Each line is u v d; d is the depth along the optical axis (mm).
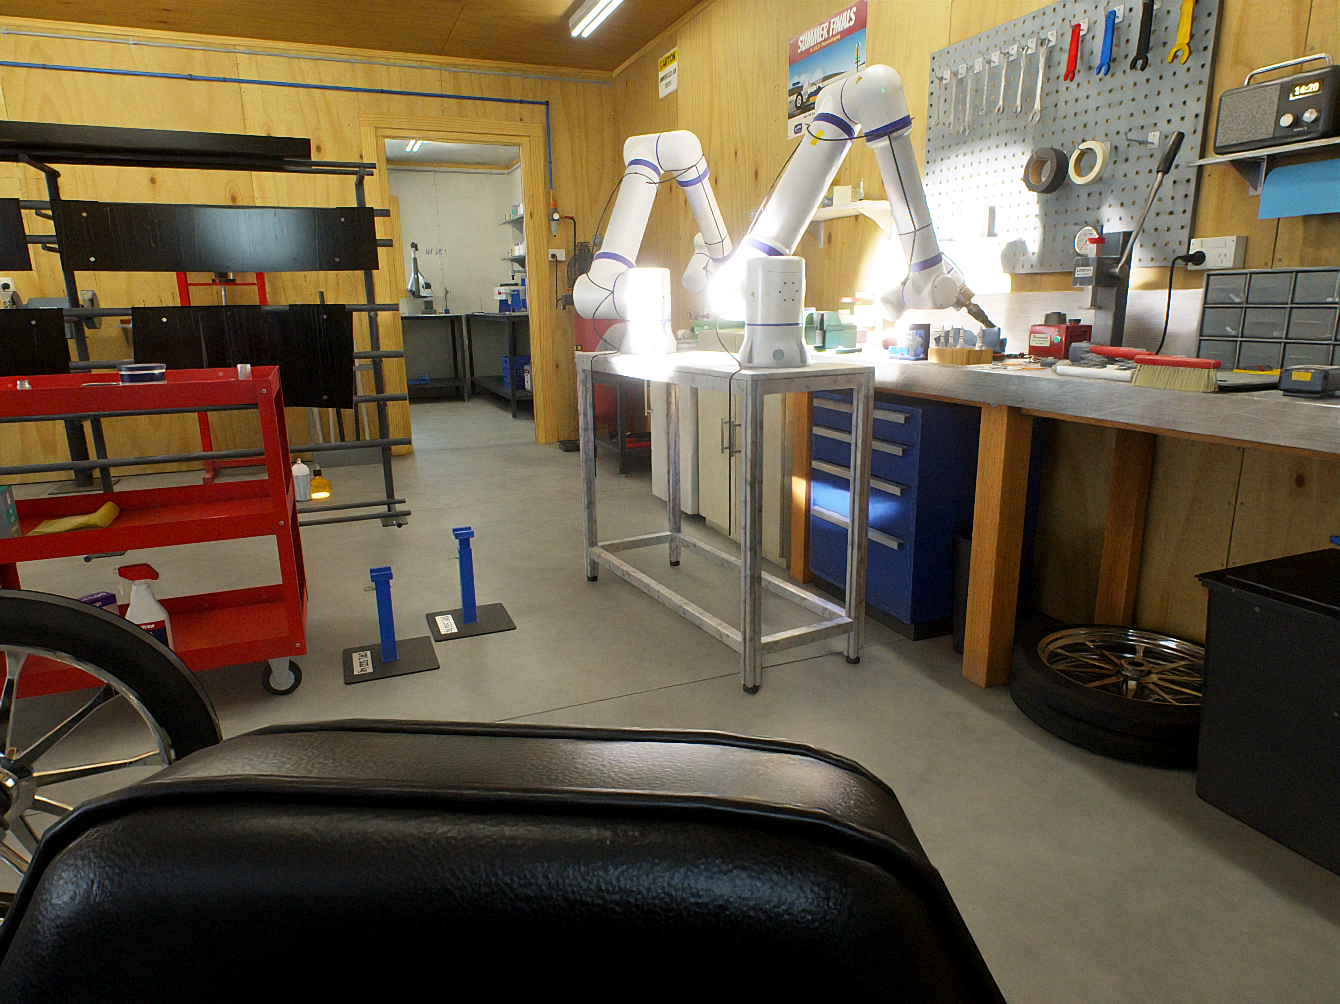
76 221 3201
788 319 2177
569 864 234
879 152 2285
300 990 242
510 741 293
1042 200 2546
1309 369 1445
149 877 245
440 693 2270
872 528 2659
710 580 3148
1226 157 1899
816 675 2342
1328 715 1478
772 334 2181
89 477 4941
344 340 3653
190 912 242
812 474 2960
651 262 5596
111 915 245
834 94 2321
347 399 3711
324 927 238
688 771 266
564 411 6263
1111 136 2307
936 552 2514
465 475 5138
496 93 5605
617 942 229
